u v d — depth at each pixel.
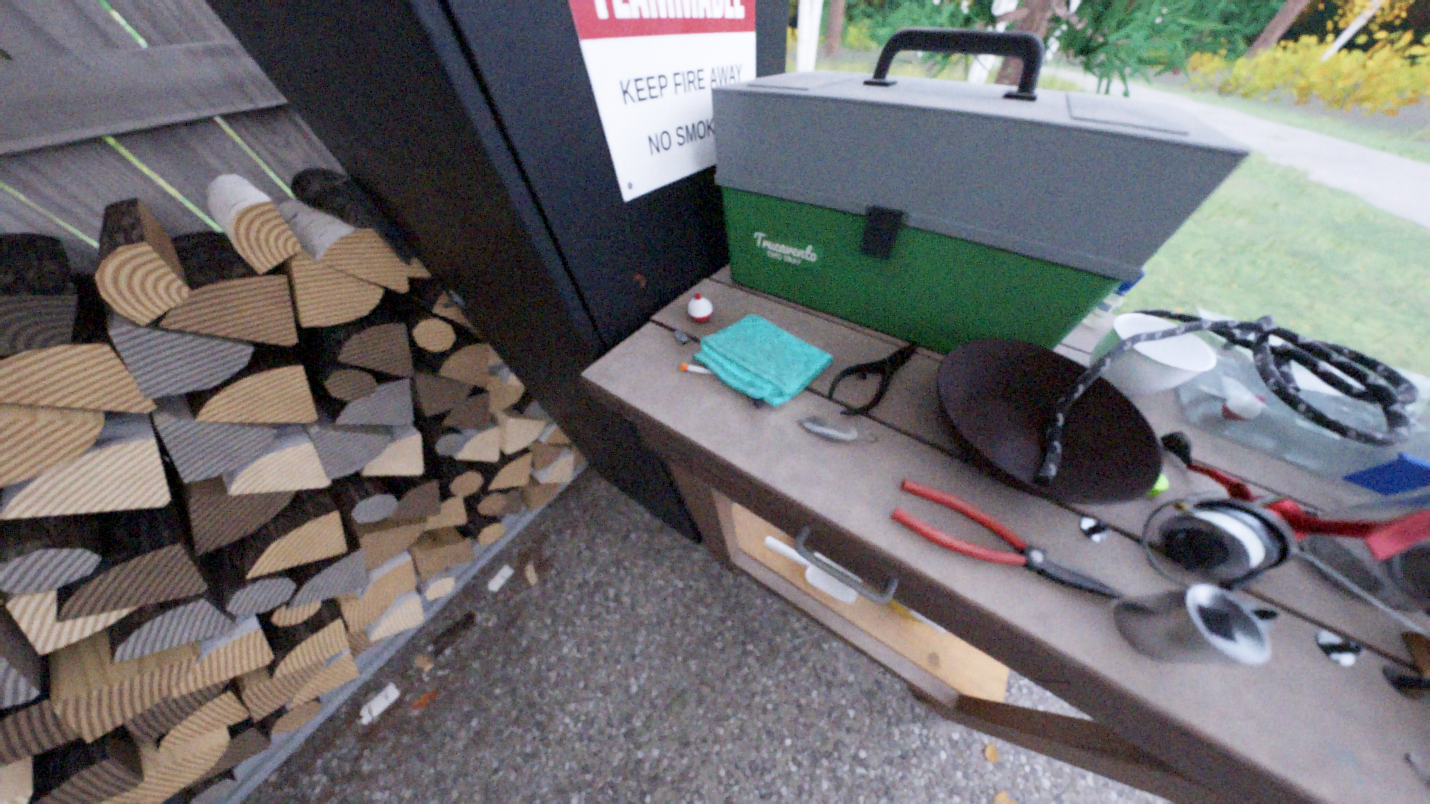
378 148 0.310
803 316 0.414
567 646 0.904
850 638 0.732
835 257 0.351
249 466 0.495
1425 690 0.176
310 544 0.577
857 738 0.781
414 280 0.633
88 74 0.416
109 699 0.434
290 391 0.503
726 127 0.311
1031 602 0.214
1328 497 0.256
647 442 0.485
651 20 0.262
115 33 0.431
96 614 0.397
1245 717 0.173
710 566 1.039
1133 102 0.260
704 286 0.460
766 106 0.281
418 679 0.850
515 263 0.320
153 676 0.465
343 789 0.715
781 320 0.409
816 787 0.728
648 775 0.743
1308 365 0.273
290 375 0.497
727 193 0.363
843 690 0.838
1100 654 0.195
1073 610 0.211
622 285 0.369
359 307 0.530
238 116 0.548
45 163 0.430
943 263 0.297
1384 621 0.200
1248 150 0.167
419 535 0.798
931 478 0.273
